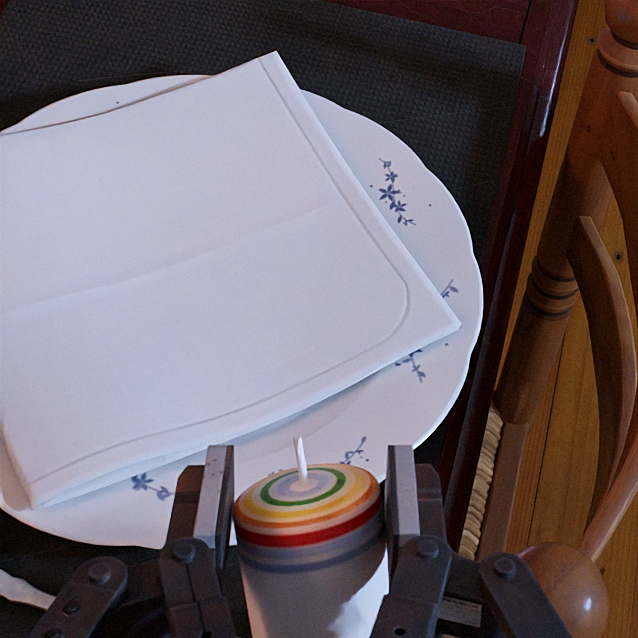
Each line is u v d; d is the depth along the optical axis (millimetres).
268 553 300
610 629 1268
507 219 635
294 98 625
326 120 627
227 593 474
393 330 540
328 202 591
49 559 473
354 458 499
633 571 1316
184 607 256
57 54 662
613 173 665
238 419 506
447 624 283
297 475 323
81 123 598
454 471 535
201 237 573
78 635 252
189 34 688
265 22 704
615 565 1317
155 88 624
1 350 506
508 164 657
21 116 628
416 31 717
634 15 607
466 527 844
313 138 612
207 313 543
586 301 725
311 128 615
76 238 554
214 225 578
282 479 322
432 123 667
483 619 280
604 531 465
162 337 530
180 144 602
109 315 531
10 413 486
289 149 608
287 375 525
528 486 1367
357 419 515
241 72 631
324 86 675
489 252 614
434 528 298
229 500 307
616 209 1676
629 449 515
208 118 613
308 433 509
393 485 305
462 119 672
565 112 1794
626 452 534
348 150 617
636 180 632
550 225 750
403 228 590
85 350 513
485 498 875
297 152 607
